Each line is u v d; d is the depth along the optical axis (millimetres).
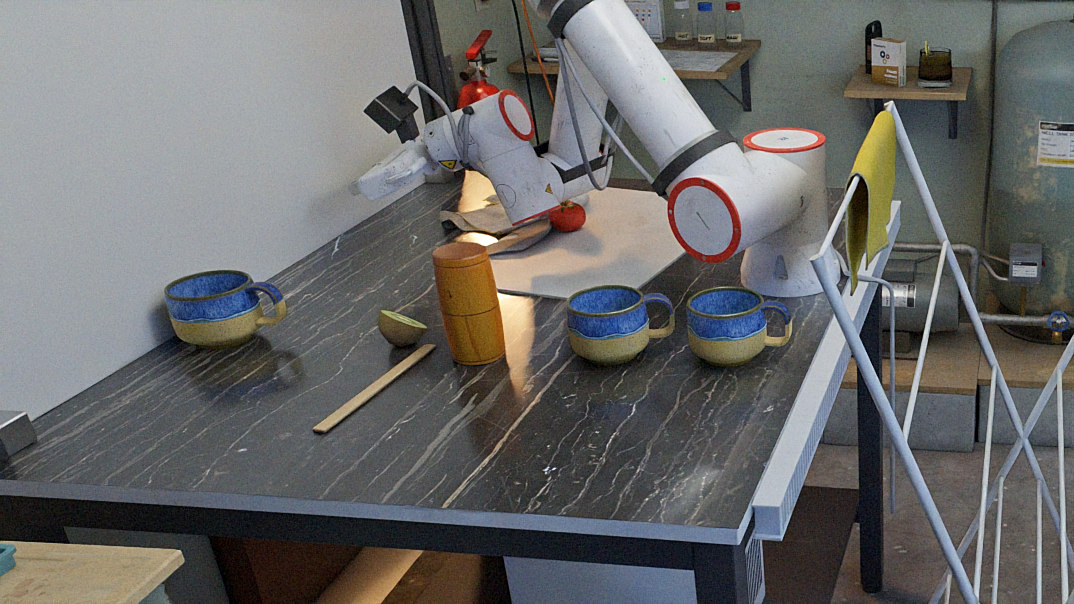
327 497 1225
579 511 1200
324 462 1287
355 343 1553
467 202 2061
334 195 1892
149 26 1505
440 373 1476
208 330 1506
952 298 2983
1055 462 2972
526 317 1628
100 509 1277
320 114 1846
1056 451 3020
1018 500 2816
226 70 1640
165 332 1555
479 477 1258
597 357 1471
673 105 1525
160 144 1530
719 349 1460
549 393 1428
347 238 1900
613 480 1252
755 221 1535
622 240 1885
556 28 1536
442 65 2120
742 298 1527
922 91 2959
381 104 1739
